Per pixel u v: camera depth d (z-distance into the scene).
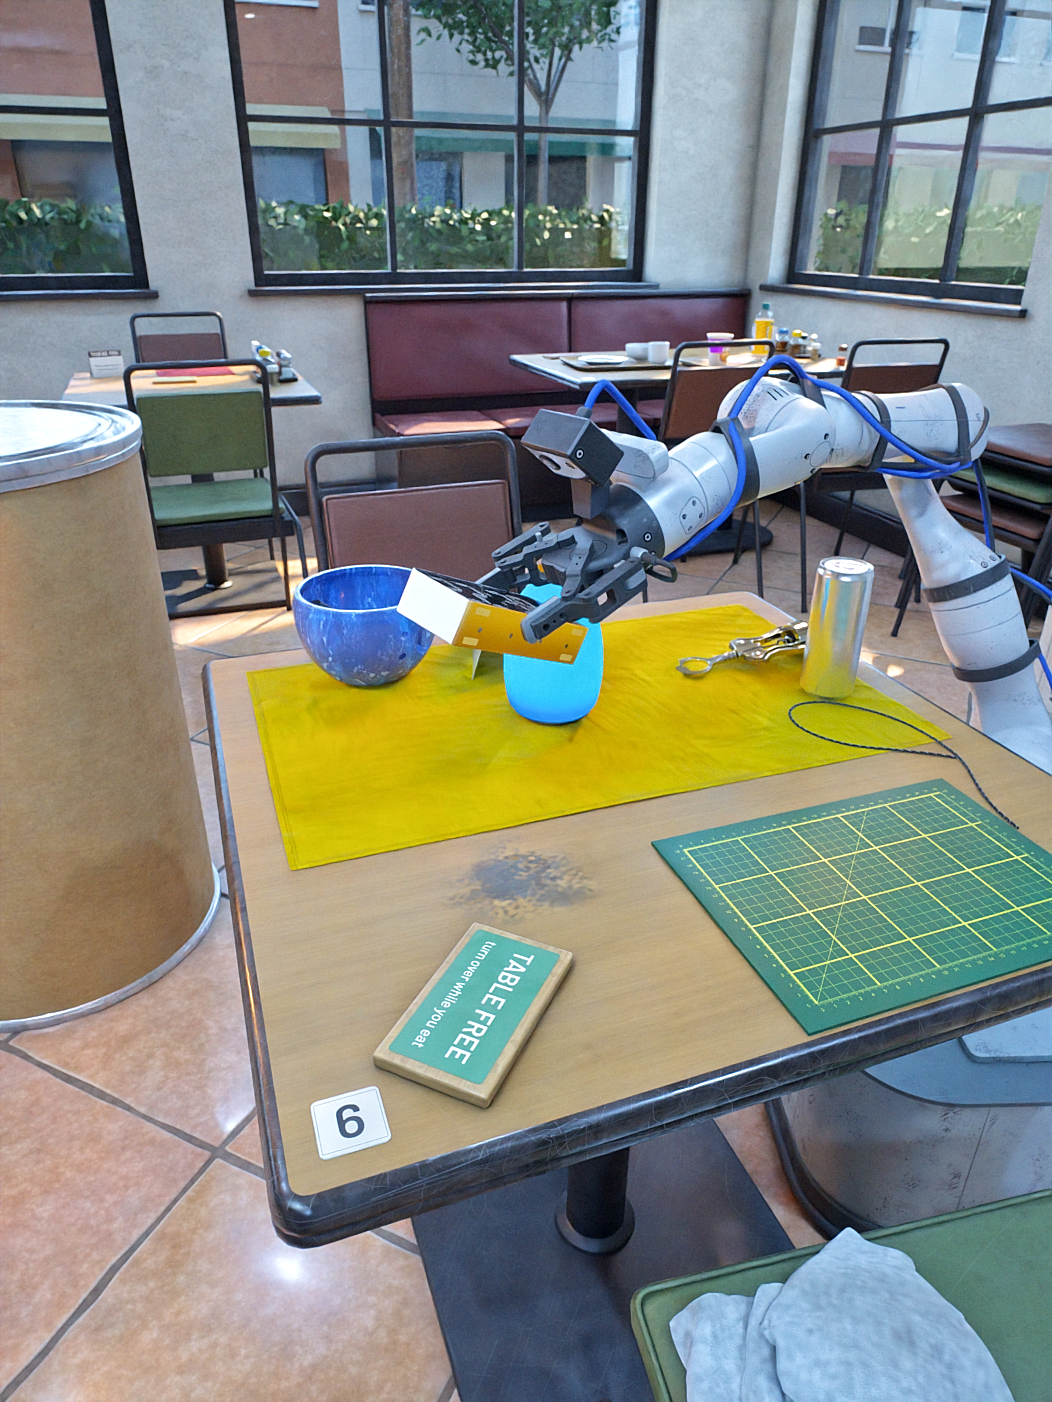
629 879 0.736
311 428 4.120
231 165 3.603
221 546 3.281
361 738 0.935
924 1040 0.618
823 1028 0.596
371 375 4.083
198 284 3.736
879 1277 0.672
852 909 0.701
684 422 2.916
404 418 4.004
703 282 4.451
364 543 1.484
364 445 1.457
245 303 3.822
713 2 3.944
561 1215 1.212
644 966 0.650
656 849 0.770
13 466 1.203
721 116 4.154
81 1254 1.196
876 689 1.041
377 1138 0.525
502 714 0.983
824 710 0.995
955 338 3.369
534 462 4.026
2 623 1.267
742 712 0.990
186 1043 1.508
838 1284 0.661
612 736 0.941
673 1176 1.274
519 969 0.630
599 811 0.822
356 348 4.043
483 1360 1.064
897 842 0.777
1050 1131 1.081
